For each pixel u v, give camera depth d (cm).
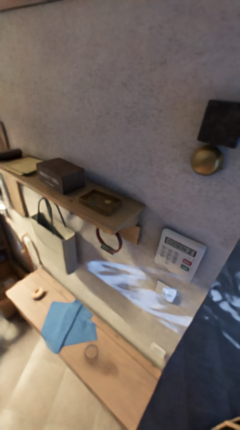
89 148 75.7
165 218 68.0
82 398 137.4
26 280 161.2
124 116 60.6
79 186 76.5
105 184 78.9
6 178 133.0
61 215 104.4
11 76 85.6
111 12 50.0
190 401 139.5
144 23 46.7
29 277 163.7
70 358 119.2
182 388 145.1
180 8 41.5
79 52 60.5
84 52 59.5
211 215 57.3
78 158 82.1
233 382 149.9
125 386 110.0
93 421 128.6
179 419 131.8
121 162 69.1
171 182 60.6
